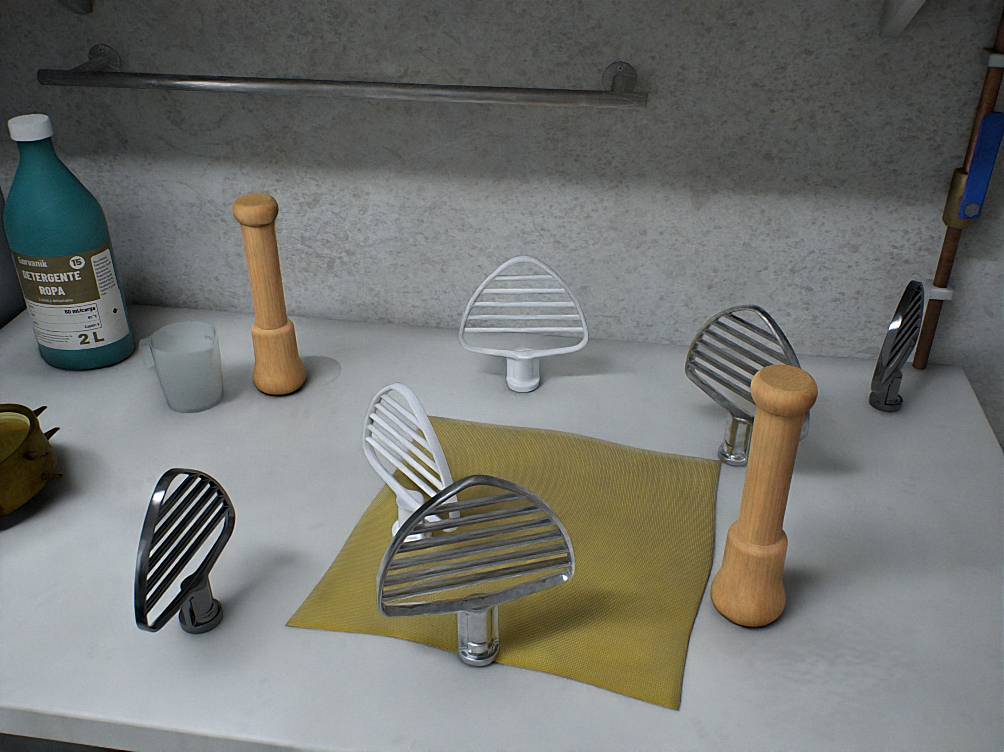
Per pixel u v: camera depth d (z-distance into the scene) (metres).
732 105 0.975
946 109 0.944
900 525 0.844
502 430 0.969
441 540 0.654
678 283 1.085
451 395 1.027
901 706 0.679
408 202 1.086
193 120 1.076
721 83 0.965
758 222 1.034
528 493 0.652
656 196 1.037
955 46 0.914
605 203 1.050
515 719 0.671
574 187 1.046
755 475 0.683
